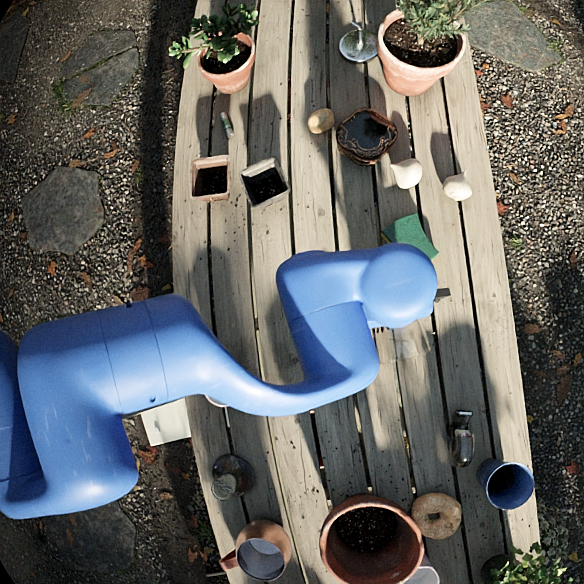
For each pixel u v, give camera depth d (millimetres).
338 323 408
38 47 1257
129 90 1402
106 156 1352
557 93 1910
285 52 798
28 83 1239
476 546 784
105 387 254
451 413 804
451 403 807
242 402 344
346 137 763
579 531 1688
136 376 273
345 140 763
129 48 1411
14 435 231
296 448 725
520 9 1923
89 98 1338
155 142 1423
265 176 743
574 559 1663
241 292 731
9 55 1189
